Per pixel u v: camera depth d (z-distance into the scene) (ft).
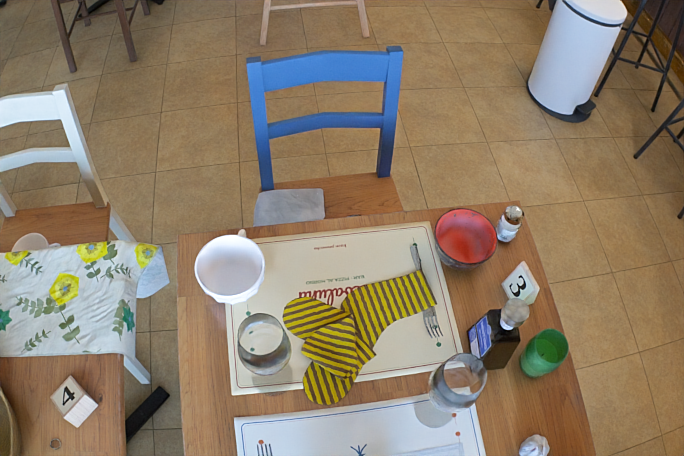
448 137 7.092
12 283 3.099
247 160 6.780
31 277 3.131
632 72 8.236
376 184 4.755
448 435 2.717
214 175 6.642
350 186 4.735
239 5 8.661
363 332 3.027
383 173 4.758
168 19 8.460
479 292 3.186
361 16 7.854
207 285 3.048
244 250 3.139
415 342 3.008
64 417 2.534
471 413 2.784
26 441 2.557
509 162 6.903
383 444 2.690
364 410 2.791
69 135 3.874
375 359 2.949
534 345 2.721
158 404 4.994
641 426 4.977
